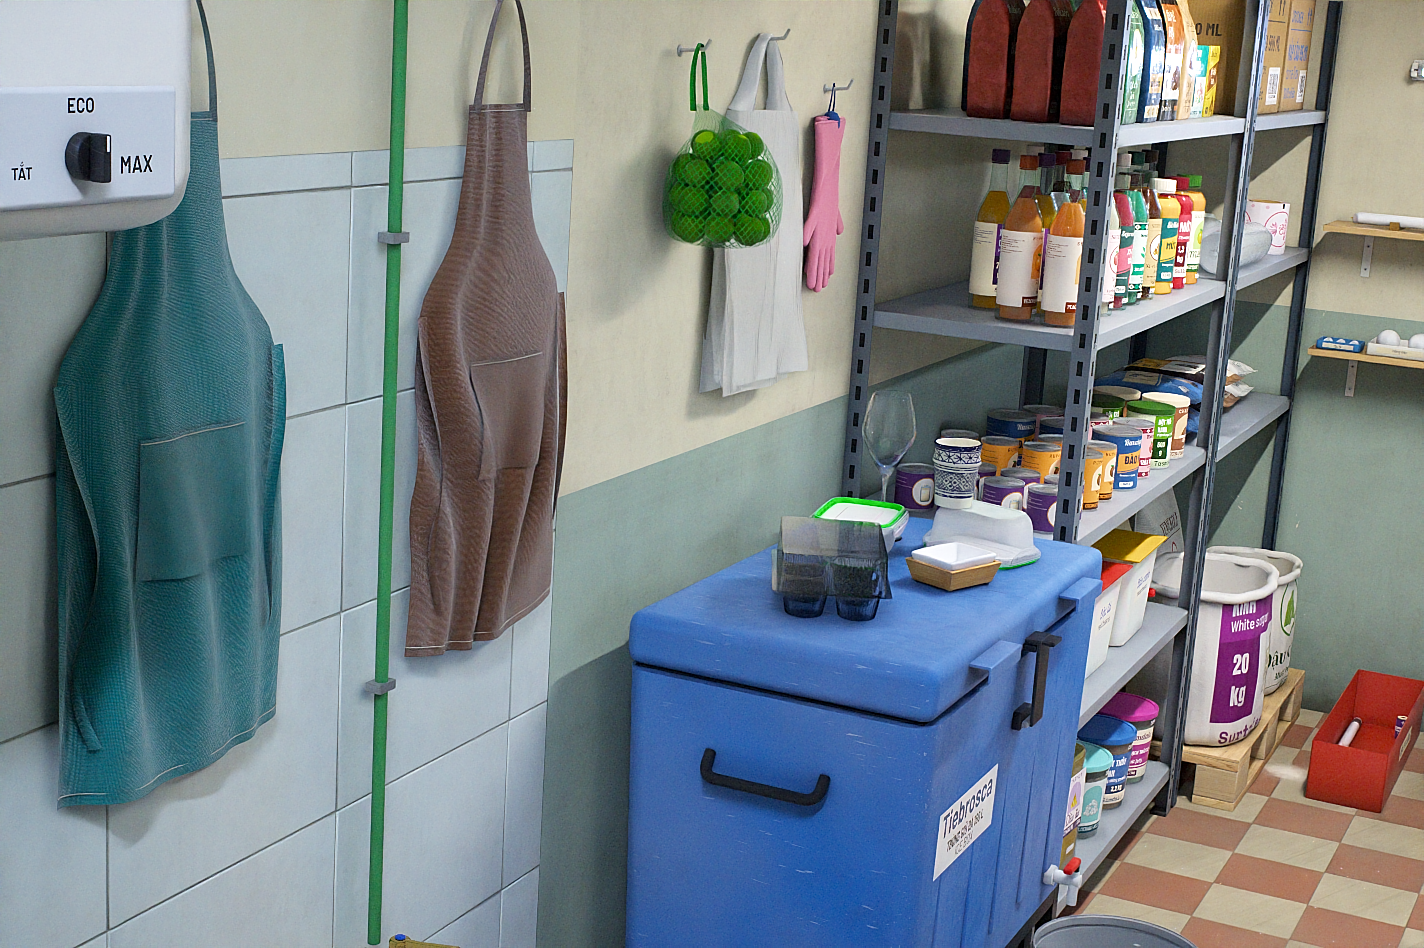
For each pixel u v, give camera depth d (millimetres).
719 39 3179
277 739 2416
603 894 3261
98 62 1565
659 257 3107
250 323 2226
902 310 3864
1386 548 5591
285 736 2429
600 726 3164
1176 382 4948
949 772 2982
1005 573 3387
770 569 3320
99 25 1560
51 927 2112
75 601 2049
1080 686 3607
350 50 2344
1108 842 4409
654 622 3031
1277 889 4523
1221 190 5622
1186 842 4753
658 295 3123
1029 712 3271
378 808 2586
